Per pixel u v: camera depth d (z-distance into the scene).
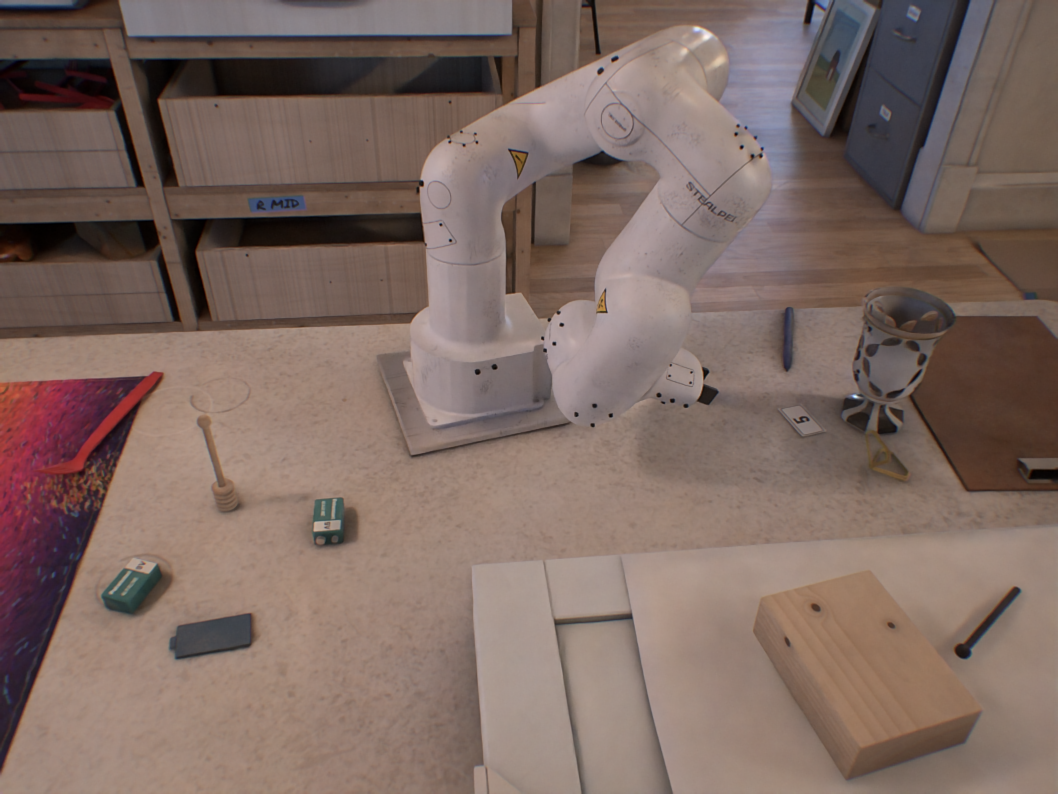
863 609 0.606
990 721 0.586
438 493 0.860
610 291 0.745
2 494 0.842
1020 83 2.699
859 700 0.549
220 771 0.633
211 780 0.628
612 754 0.568
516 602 0.653
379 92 2.460
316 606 0.750
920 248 2.887
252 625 0.733
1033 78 2.693
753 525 0.837
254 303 2.247
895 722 0.537
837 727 0.545
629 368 0.756
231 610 0.744
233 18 1.795
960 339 1.091
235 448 0.904
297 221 2.669
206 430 0.777
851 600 0.612
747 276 2.716
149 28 1.790
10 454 0.886
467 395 0.914
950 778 0.551
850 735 0.532
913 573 0.682
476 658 0.679
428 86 2.465
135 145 1.961
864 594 0.617
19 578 0.762
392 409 0.960
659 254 0.719
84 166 1.984
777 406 0.982
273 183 2.055
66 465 0.866
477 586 0.664
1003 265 2.806
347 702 0.679
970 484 0.885
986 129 2.761
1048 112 2.769
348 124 1.989
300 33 1.826
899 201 3.083
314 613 0.744
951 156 2.817
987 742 0.573
